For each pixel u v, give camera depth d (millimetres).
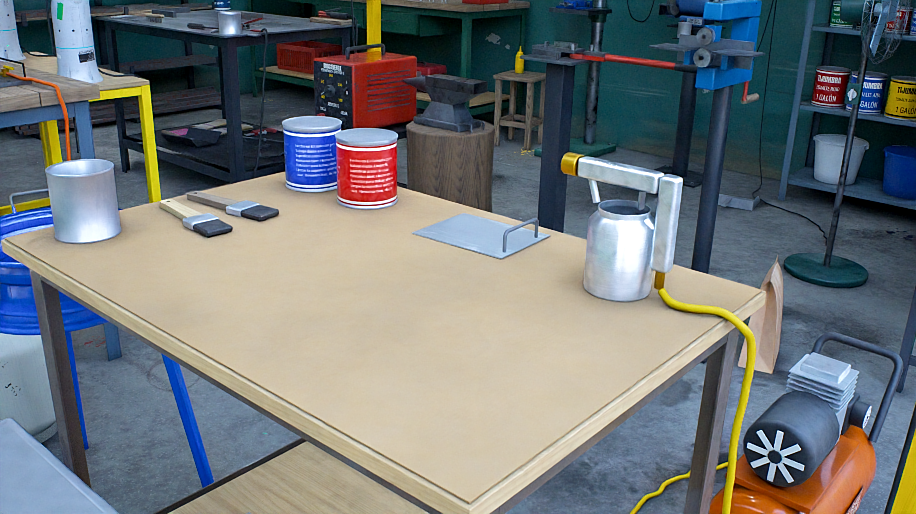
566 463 889
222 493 1698
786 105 4740
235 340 1006
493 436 827
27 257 1256
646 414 2431
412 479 766
